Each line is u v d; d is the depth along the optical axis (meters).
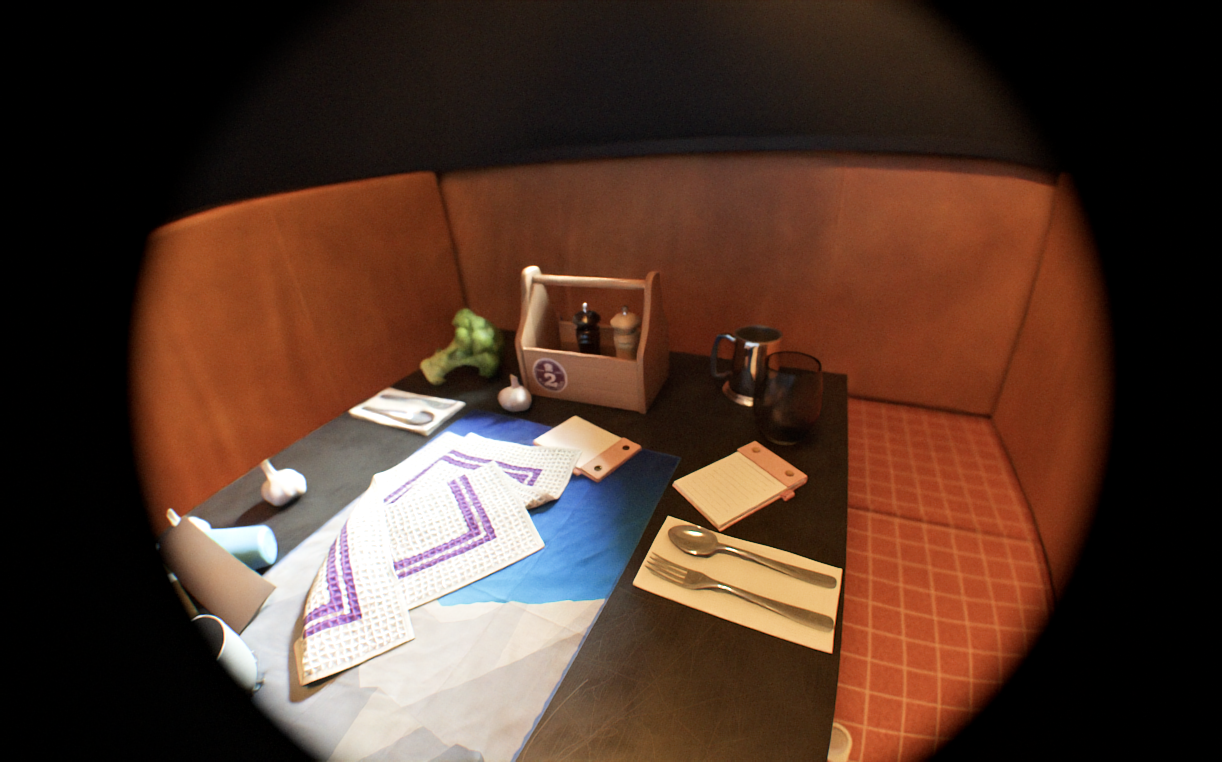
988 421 1.142
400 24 1.419
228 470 1.027
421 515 0.538
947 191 0.945
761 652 0.379
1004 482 0.925
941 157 0.924
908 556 0.787
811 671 0.358
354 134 1.754
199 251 0.888
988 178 0.892
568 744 0.319
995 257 0.955
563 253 1.474
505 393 0.763
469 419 0.769
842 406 0.736
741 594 0.422
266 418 1.110
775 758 0.297
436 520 0.534
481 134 1.510
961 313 1.049
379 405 0.825
